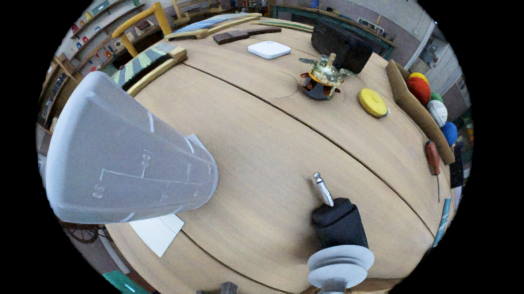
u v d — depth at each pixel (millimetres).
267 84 148
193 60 197
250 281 51
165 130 52
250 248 71
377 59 213
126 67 200
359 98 129
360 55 111
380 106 112
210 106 136
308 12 965
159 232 72
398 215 59
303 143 111
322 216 63
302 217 81
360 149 103
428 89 66
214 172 96
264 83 149
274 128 119
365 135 110
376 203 75
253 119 125
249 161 106
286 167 102
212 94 145
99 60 619
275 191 93
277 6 1093
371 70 175
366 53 104
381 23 631
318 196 88
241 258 65
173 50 181
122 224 68
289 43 212
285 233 76
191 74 172
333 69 102
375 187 83
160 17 462
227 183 98
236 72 163
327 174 96
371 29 672
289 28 278
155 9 364
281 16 1732
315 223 69
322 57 110
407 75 142
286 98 136
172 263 55
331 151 105
